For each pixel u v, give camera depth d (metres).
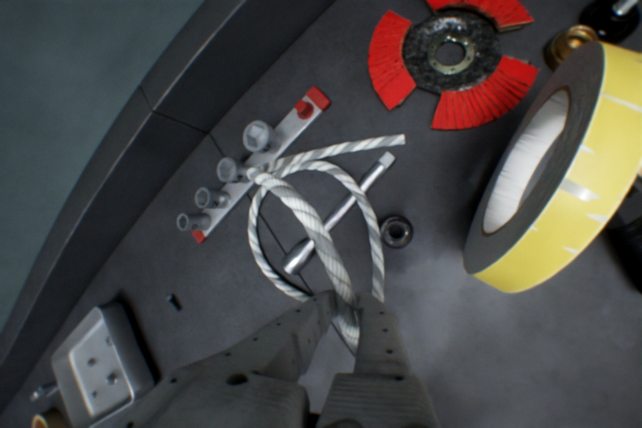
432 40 0.194
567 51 0.147
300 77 0.238
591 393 0.147
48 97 0.174
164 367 0.286
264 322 0.239
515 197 0.154
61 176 0.235
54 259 0.267
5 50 0.134
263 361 0.068
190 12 0.197
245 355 0.072
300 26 0.231
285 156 0.239
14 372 0.394
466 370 0.178
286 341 0.078
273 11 0.202
